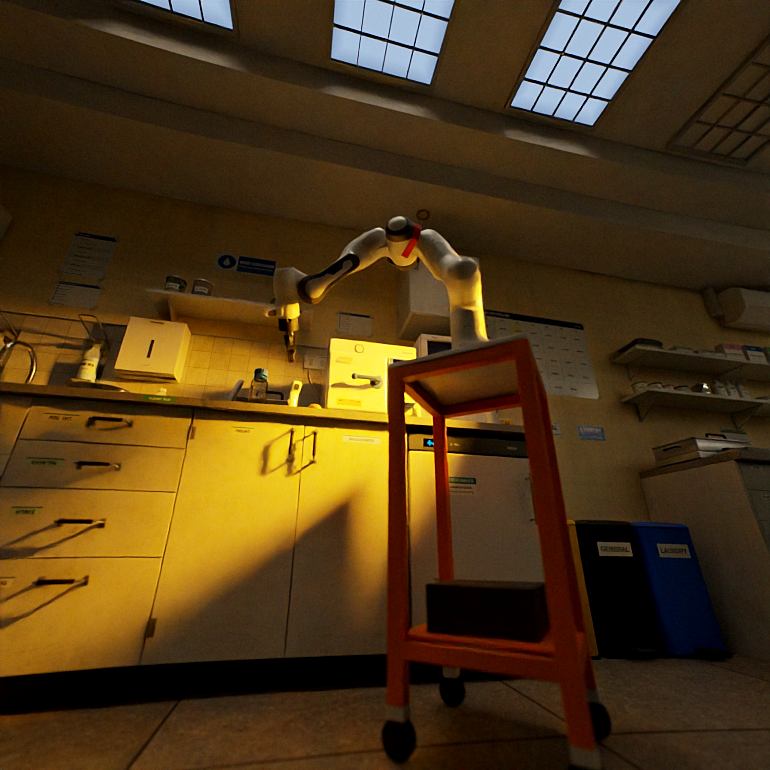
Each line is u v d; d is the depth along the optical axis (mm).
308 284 1354
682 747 894
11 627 1074
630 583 1750
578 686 680
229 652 1150
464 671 1299
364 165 2256
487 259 2828
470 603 861
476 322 1211
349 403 1576
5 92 1924
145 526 1225
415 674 1265
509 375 1148
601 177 2489
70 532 1178
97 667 1078
